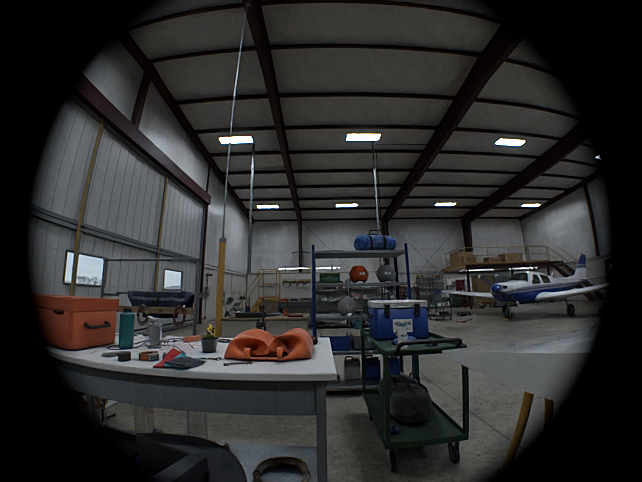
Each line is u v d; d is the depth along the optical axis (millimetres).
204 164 10757
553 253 15438
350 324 8881
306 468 1215
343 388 2842
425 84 7524
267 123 9237
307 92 7945
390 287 16632
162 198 7696
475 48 6099
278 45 6271
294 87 7705
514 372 363
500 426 1871
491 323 8003
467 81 7230
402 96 7864
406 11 5198
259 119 8997
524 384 340
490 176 12863
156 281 7157
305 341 1136
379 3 4909
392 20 5475
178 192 8663
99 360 940
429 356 4479
